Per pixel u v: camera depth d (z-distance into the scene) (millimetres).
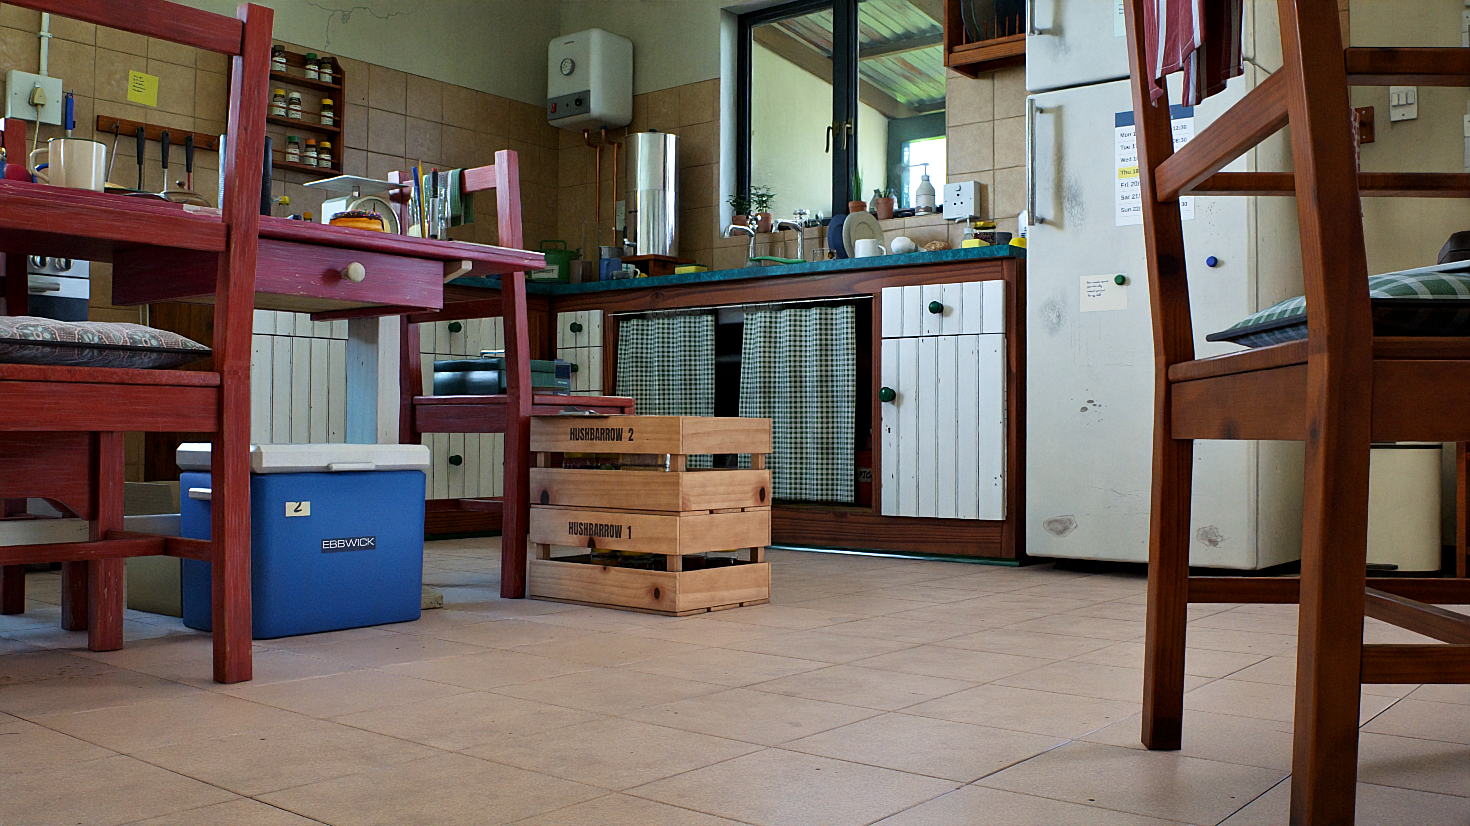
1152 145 1559
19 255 2600
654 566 2858
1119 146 3461
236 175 1915
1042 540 3578
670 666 2100
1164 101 1559
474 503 3273
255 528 2307
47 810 1254
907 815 1281
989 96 4443
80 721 1644
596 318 4753
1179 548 1548
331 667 2056
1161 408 1558
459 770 1438
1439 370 1043
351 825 1230
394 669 2047
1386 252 3658
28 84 3954
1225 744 1573
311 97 4784
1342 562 1034
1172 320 1554
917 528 3936
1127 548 3428
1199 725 1678
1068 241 3547
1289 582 1552
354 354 2861
